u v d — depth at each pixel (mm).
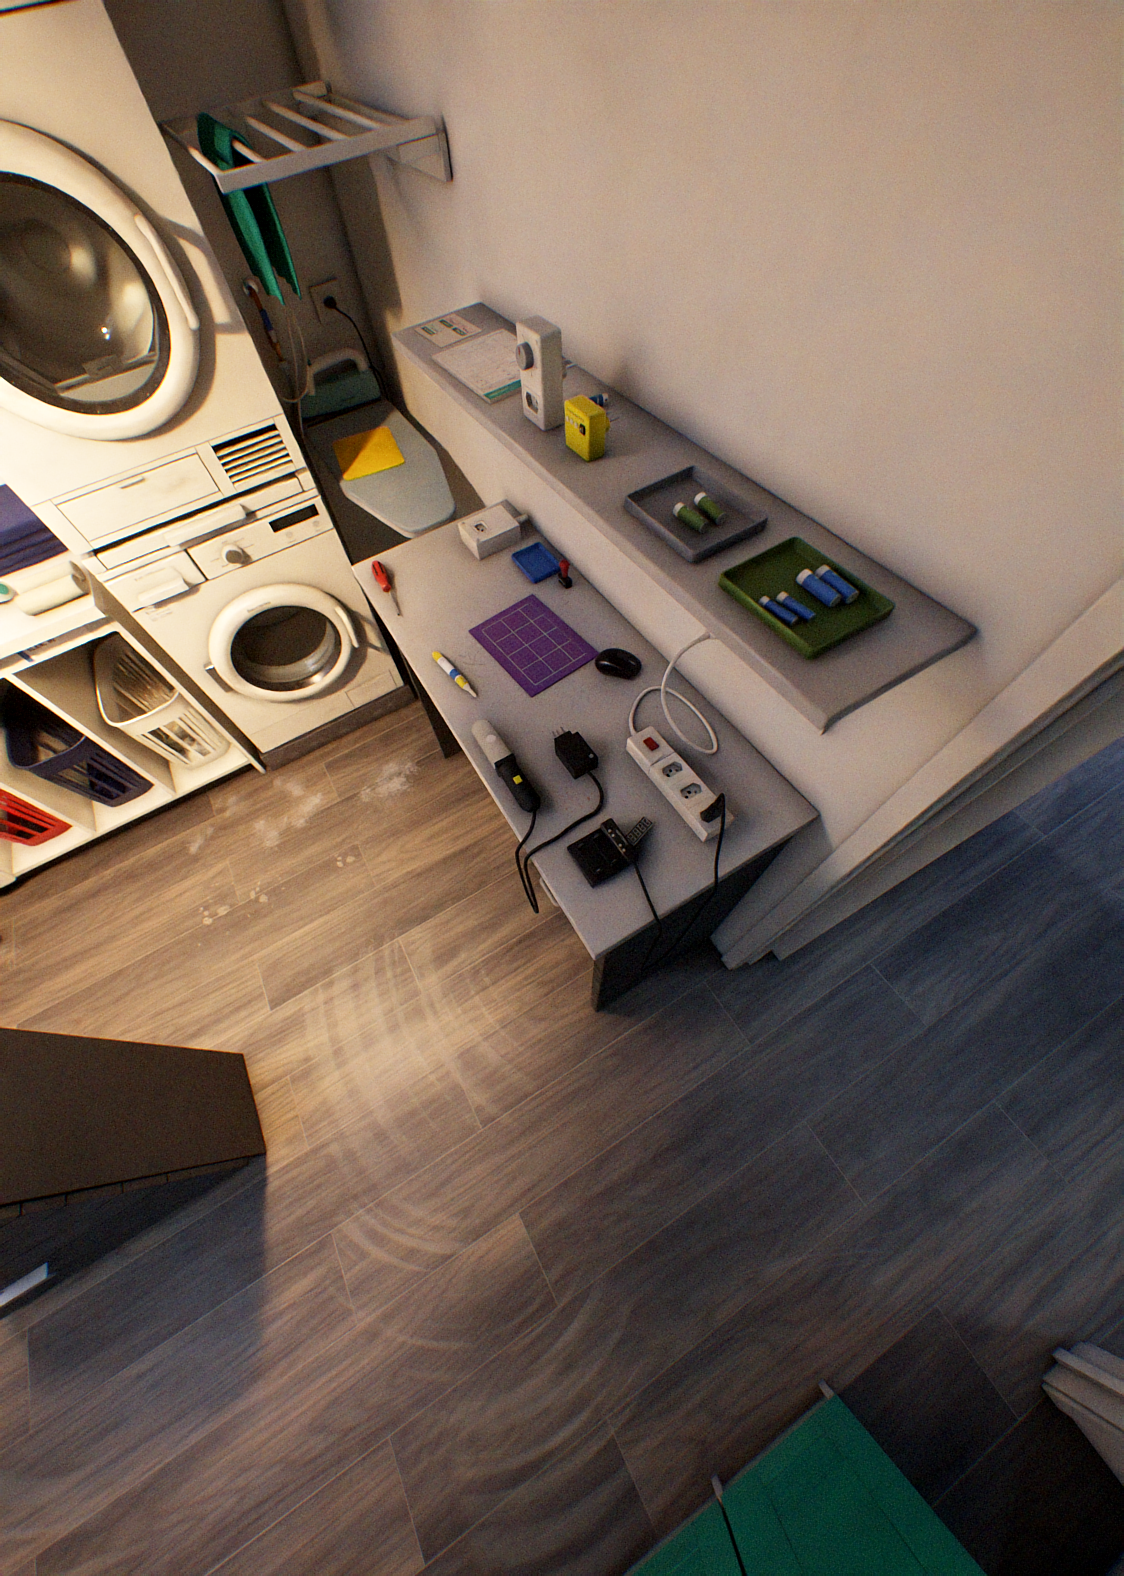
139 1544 1152
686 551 622
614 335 793
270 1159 1486
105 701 1824
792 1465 1004
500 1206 1384
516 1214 1373
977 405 455
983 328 429
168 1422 1243
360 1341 1281
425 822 1974
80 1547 1158
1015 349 418
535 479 1234
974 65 368
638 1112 1458
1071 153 350
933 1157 1350
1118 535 417
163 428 1209
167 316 1055
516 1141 1452
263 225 1173
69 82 844
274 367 1686
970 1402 1140
